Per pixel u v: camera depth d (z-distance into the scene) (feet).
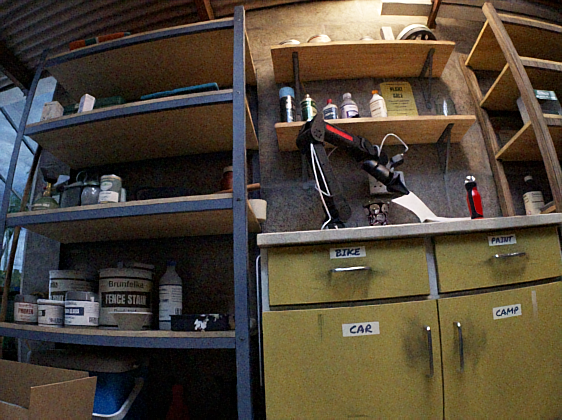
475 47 4.426
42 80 5.999
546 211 3.316
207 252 4.663
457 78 5.056
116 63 4.474
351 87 5.160
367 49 4.550
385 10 5.106
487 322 2.626
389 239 2.949
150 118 3.985
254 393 4.118
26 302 3.367
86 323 3.212
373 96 4.605
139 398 3.684
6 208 3.534
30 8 4.473
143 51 4.319
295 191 4.782
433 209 4.528
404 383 2.575
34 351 3.418
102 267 4.746
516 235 2.800
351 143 4.111
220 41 4.281
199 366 4.271
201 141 4.598
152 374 4.281
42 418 2.096
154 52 4.364
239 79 3.652
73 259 4.823
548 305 2.586
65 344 4.409
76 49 4.121
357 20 5.542
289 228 4.650
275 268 2.941
